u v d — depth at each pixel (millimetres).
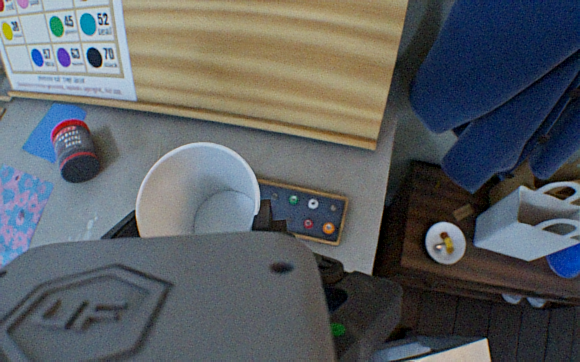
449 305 1135
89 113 591
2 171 557
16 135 590
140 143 556
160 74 518
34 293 60
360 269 461
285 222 151
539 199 636
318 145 536
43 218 512
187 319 54
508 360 1036
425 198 851
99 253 81
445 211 835
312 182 513
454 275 774
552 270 755
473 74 391
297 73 469
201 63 490
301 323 55
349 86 464
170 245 85
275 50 452
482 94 395
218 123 561
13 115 614
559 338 1041
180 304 58
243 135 549
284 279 68
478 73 383
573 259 684
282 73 474
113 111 588
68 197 525
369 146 505
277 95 500
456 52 397
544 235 601
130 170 537
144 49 492
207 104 539
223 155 159
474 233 809
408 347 896
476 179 512
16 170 554
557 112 366
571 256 688
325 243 472
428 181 868
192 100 540
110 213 509
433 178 871
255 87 499
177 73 511
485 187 854
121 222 141
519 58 315
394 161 952
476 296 1083
